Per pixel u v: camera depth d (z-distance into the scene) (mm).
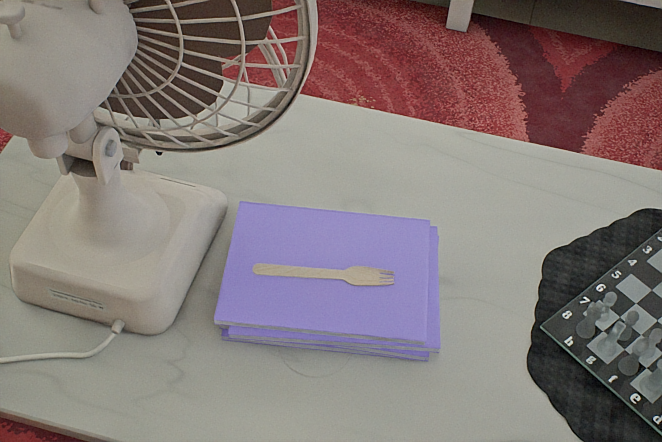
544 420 881
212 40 744
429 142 1129
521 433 871
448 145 1127
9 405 868
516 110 1819
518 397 897
